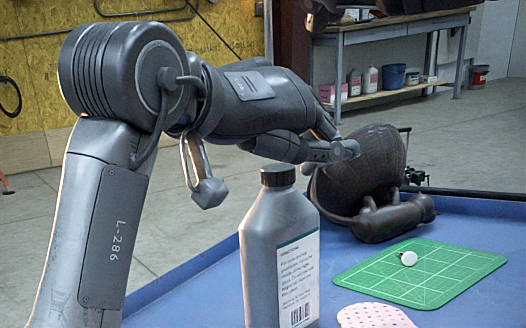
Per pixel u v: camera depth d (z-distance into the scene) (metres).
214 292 0.929
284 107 0.527
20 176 5.481
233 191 4.507
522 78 7.807
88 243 0.430
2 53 5.167
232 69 0.542
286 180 0.679
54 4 5.209
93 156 0.421
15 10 5.094
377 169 1.033
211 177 0.456
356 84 6.666
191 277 0.984
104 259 0.440
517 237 1.020
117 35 0.404
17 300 3.050
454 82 6.955
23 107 5.397
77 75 0.425
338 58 6.062
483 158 4.673
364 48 6.858
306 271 0.740
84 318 0.439
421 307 0.824
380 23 6.076
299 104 0.536
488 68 7.380
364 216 1.025
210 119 0.484
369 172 1.031
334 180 1.046
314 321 0.788
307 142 0.560
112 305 0.456
